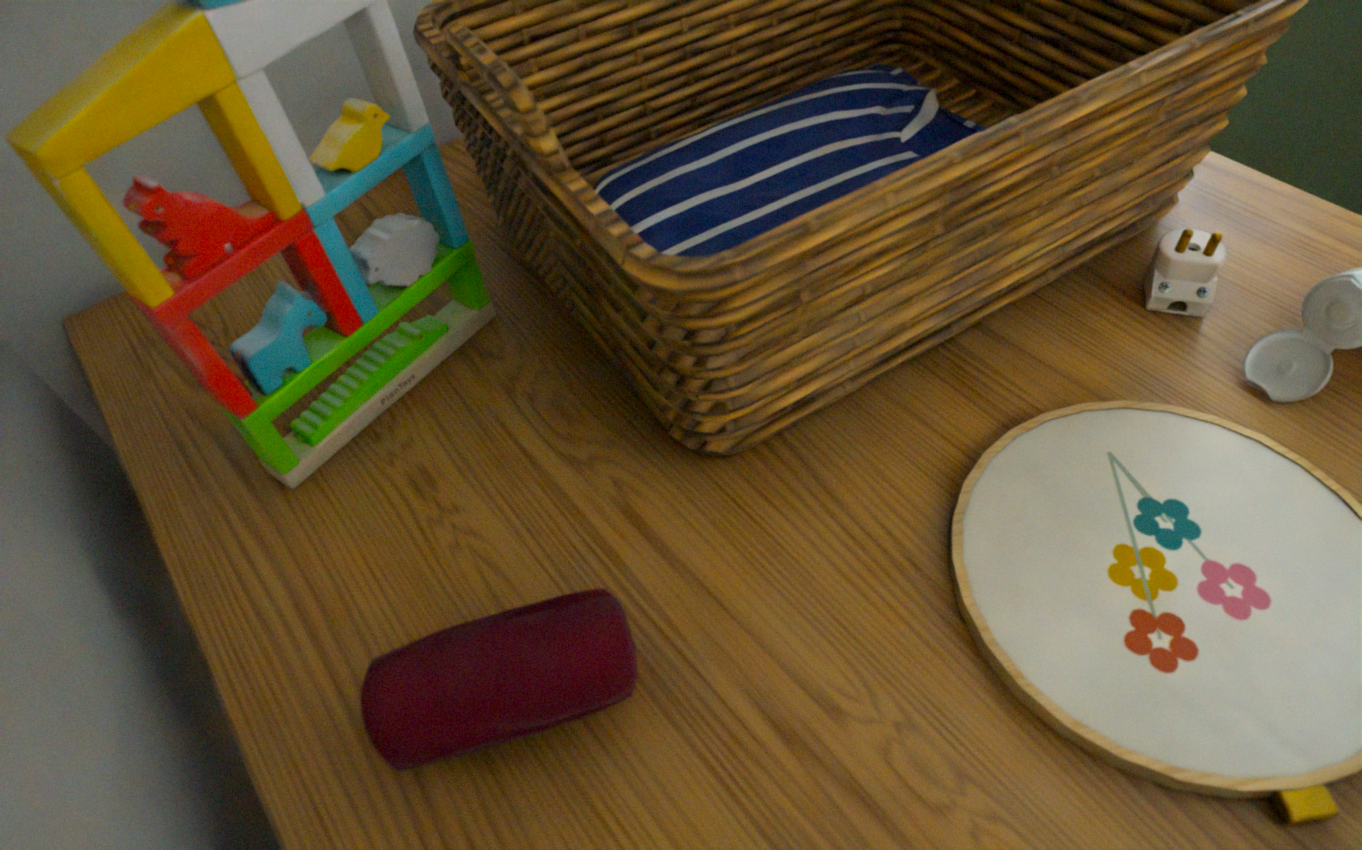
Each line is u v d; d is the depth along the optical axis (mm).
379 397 422
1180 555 336
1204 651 311
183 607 367
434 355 441
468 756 316
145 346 475
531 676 287
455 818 302
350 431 416
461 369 444
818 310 335
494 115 358
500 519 382
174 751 369
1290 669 304
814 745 309
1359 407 384
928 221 334
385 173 370
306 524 389
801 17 543
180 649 462
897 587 346
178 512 399
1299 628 314
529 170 358
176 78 285
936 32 564
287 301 363
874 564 353
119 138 279
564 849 293
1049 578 334
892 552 356
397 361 426
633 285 307
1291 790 280
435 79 577
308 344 390
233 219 325
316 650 348
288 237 344
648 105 522
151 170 501
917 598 342
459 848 296
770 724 315
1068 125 335
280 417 432
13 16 422
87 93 272
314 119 542
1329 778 280
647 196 480
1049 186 368
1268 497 349
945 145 510
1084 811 288
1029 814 288
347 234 525
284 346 366
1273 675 303
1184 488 355
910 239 334
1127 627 319
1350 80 786
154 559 521
